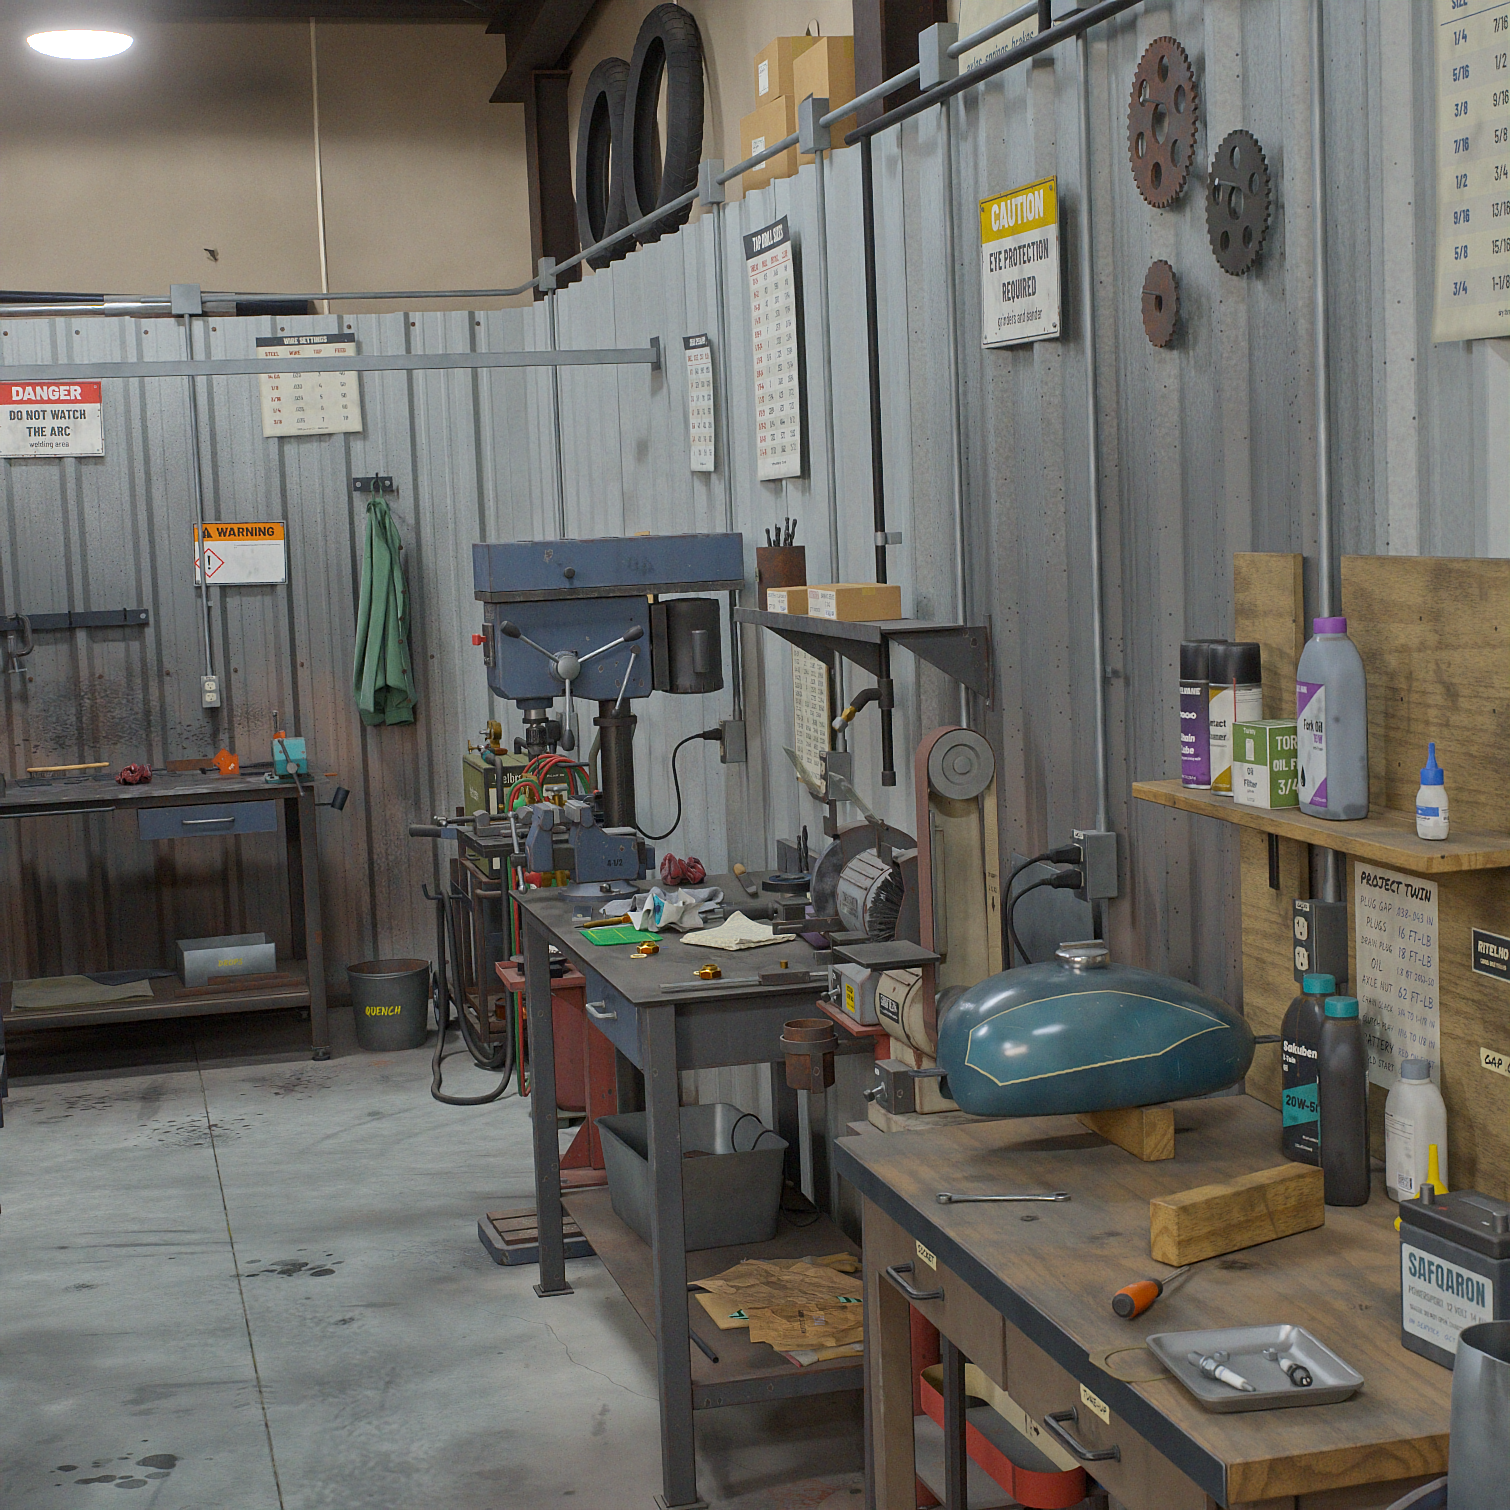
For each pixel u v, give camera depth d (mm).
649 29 7047
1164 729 3747
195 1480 4647
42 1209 6534
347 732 8995
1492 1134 2859
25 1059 8383
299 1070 8045
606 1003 4649
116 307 8695
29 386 8606
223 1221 6352
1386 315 3031
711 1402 4423
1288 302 3271
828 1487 4491
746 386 6094
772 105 5768
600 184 8083
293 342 8810
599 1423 4850
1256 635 3361
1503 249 2759
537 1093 5608
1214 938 3685
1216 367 3491
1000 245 4261
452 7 8688
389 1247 6068
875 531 4911
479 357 6750
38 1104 7723
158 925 8895
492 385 9026
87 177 8758
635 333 7189
